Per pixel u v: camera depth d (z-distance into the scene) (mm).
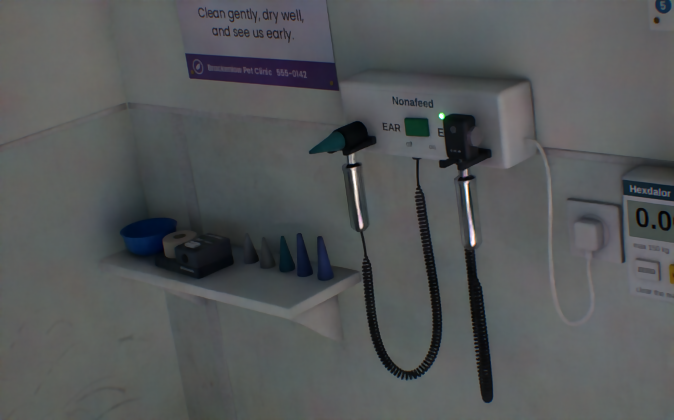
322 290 2069
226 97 2216
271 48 2093
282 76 2097
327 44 2003
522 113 1753
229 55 2170
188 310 2505
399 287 2077
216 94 2231
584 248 1755
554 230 1821
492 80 1782
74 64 2321
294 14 2031
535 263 1865
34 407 2350
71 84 2321
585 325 1840
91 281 2409
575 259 1813
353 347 2204
